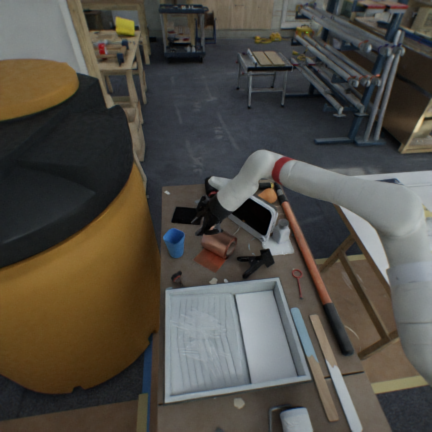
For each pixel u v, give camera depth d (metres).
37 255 0.795
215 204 0.807
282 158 0.685
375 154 3.040
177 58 5.188
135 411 1.352
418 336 0.436
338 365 0.778
